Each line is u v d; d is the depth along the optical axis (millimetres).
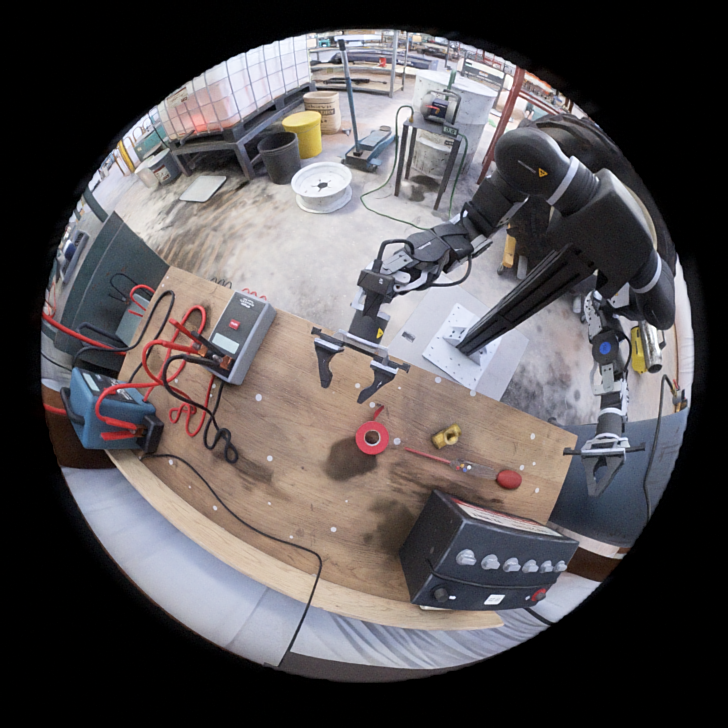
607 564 559
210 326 565
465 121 1134
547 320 1442
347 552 453
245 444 505
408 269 380
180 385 531
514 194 293
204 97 782
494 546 289
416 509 478
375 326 396
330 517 473
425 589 273
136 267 832
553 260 351
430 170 1661
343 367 546
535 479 487
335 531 465
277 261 1507
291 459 500
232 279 1480
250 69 757
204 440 496
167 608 170
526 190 260
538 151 196
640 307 239
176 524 362
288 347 555
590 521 517
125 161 1630
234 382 498
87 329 637
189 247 1553
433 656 305
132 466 426
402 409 527
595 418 1289
